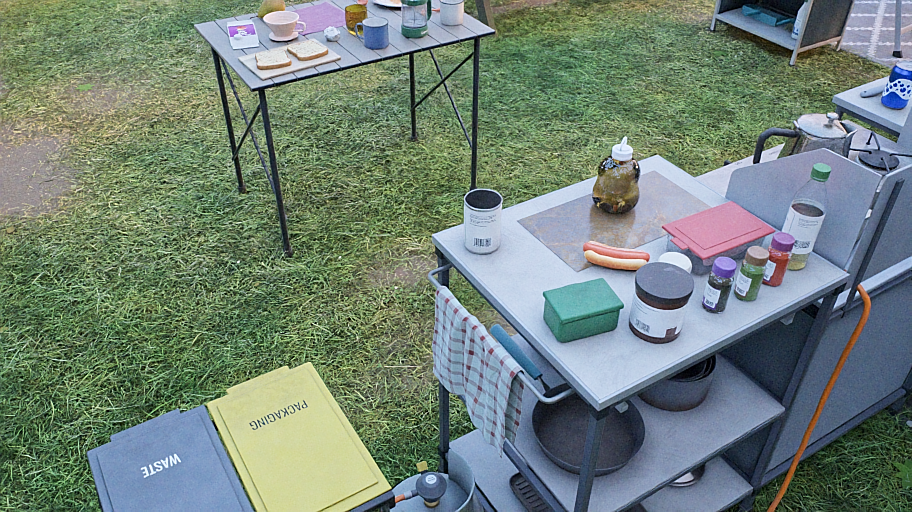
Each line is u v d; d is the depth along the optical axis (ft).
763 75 13.367
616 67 13.601
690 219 5.014
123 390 7.472
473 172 10.140
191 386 7.562
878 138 6.420
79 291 8.724
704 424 5.524
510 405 4.703
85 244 9.417
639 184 5.698
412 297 8.685
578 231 5.227
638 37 14.661
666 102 12.492
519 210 5.431
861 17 15.519
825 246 5.002
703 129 11.797
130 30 14.784
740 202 5.474
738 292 4.659
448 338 4.989
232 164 10.943
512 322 4.589
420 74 13.230
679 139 11.548
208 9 15.664
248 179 10.621
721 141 11.529
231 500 4.069
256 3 15.940
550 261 4.973
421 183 10.570
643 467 5.228
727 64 13.724
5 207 10.058
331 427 4.457
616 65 13.592
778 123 11.946
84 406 7.367
